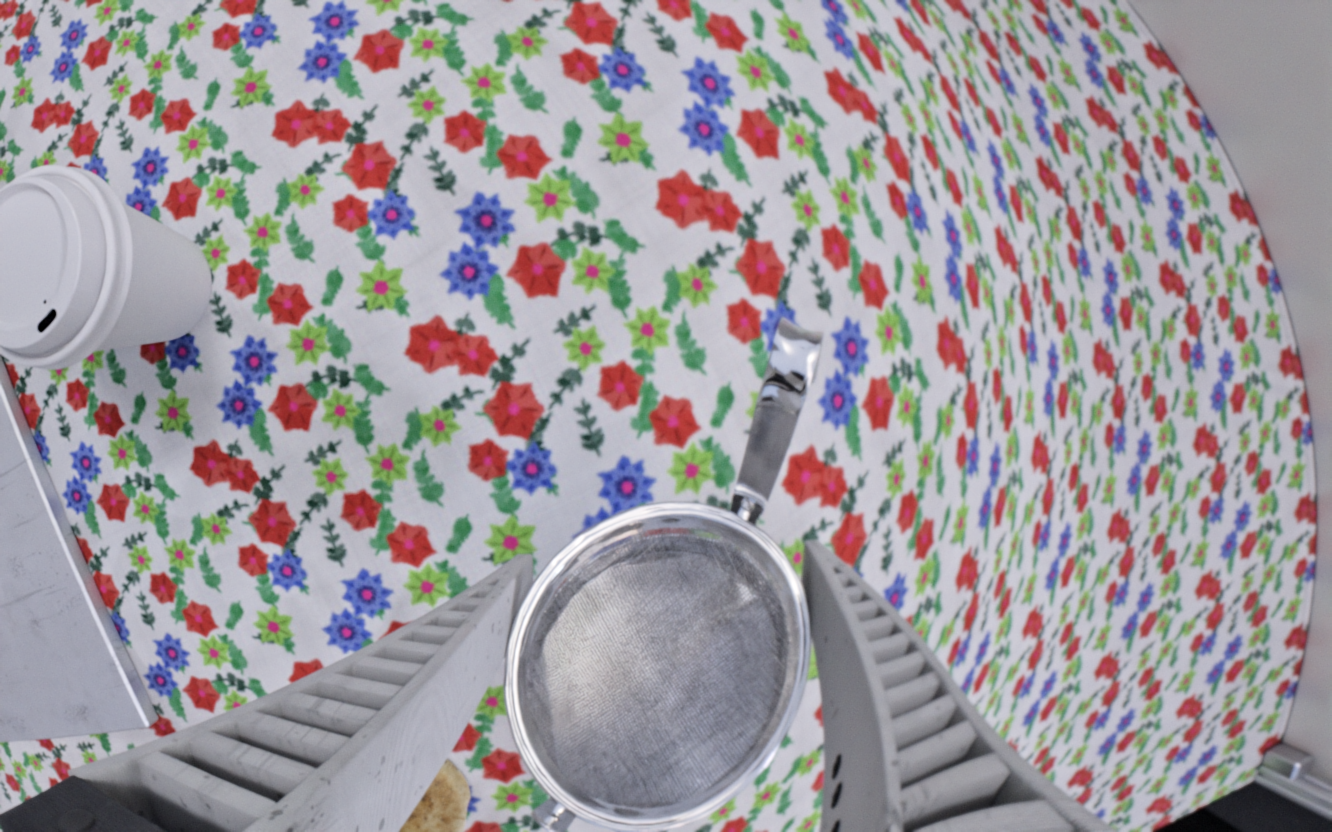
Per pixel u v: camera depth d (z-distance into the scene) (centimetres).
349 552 25.0
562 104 18.2
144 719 30.9
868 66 7.6
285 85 24.9
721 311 15.6
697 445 16.5
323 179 24.4
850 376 12.0
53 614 34.2
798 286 13.4
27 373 35.6
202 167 27.8
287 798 5.8
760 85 12.8
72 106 32.3
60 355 21.3
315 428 25.6
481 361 21.3
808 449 13.5
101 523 33.1
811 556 6.9
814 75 10.6
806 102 11.4
